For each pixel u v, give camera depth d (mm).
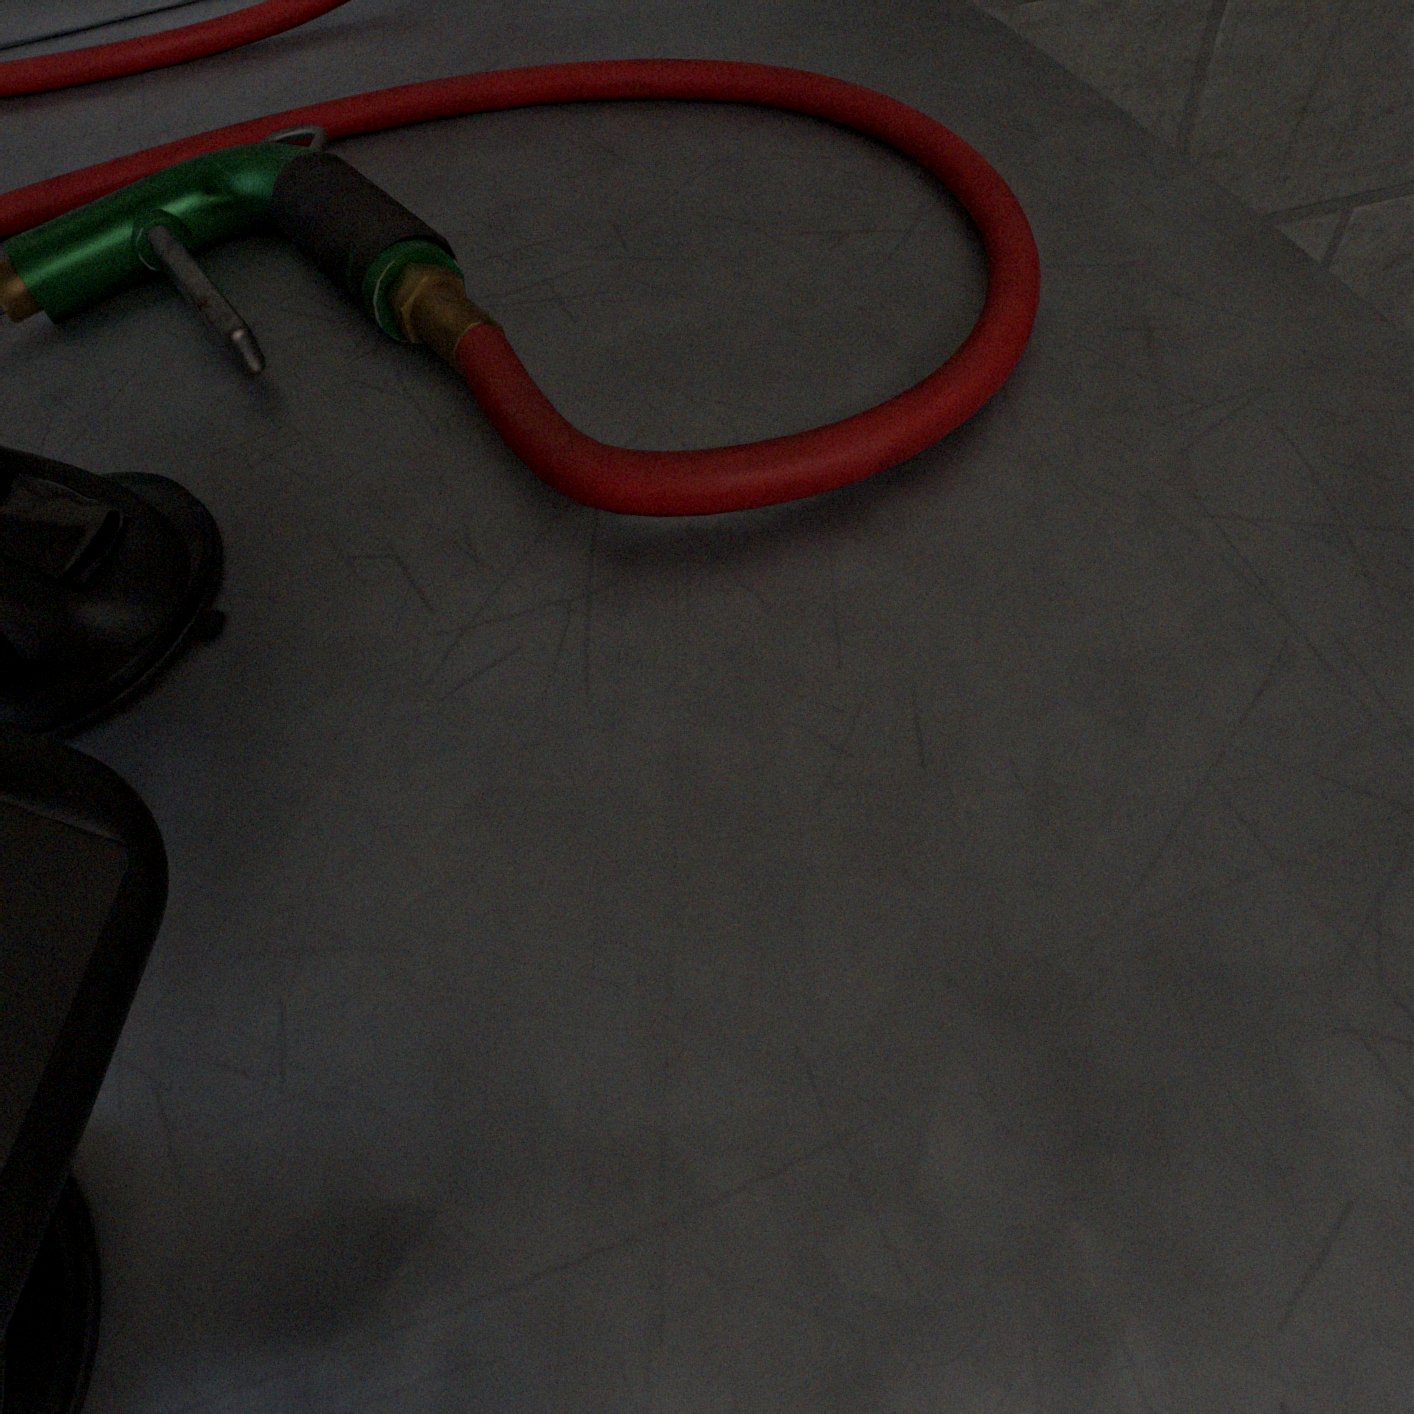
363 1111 132
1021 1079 128
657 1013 138
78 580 165
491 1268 120
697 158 273
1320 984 131
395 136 299
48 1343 111
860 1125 127
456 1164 127
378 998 141
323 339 236
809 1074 131
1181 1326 110
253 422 220
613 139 284
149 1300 119
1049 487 189
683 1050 134
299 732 169
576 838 154
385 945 146
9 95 354
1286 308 218
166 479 201
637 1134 128
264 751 168
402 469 206
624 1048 135
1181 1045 129
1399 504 181
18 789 82
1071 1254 115
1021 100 283
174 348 241
